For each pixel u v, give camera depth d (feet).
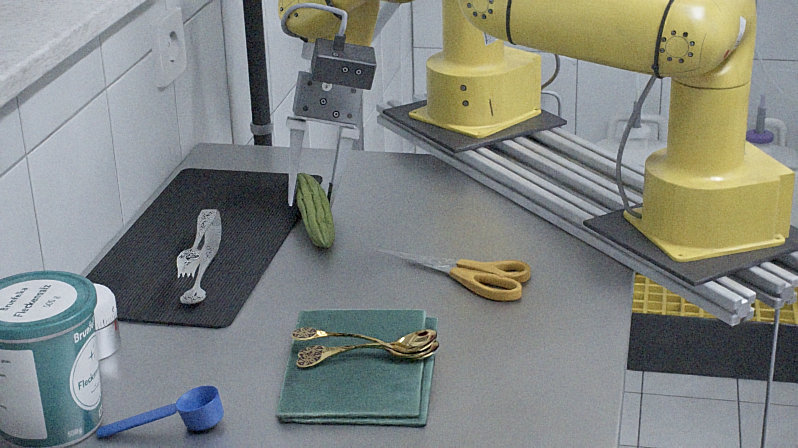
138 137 5.286
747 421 9.053
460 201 5.285
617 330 4.322
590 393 3.985
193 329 4.408
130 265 4.828
